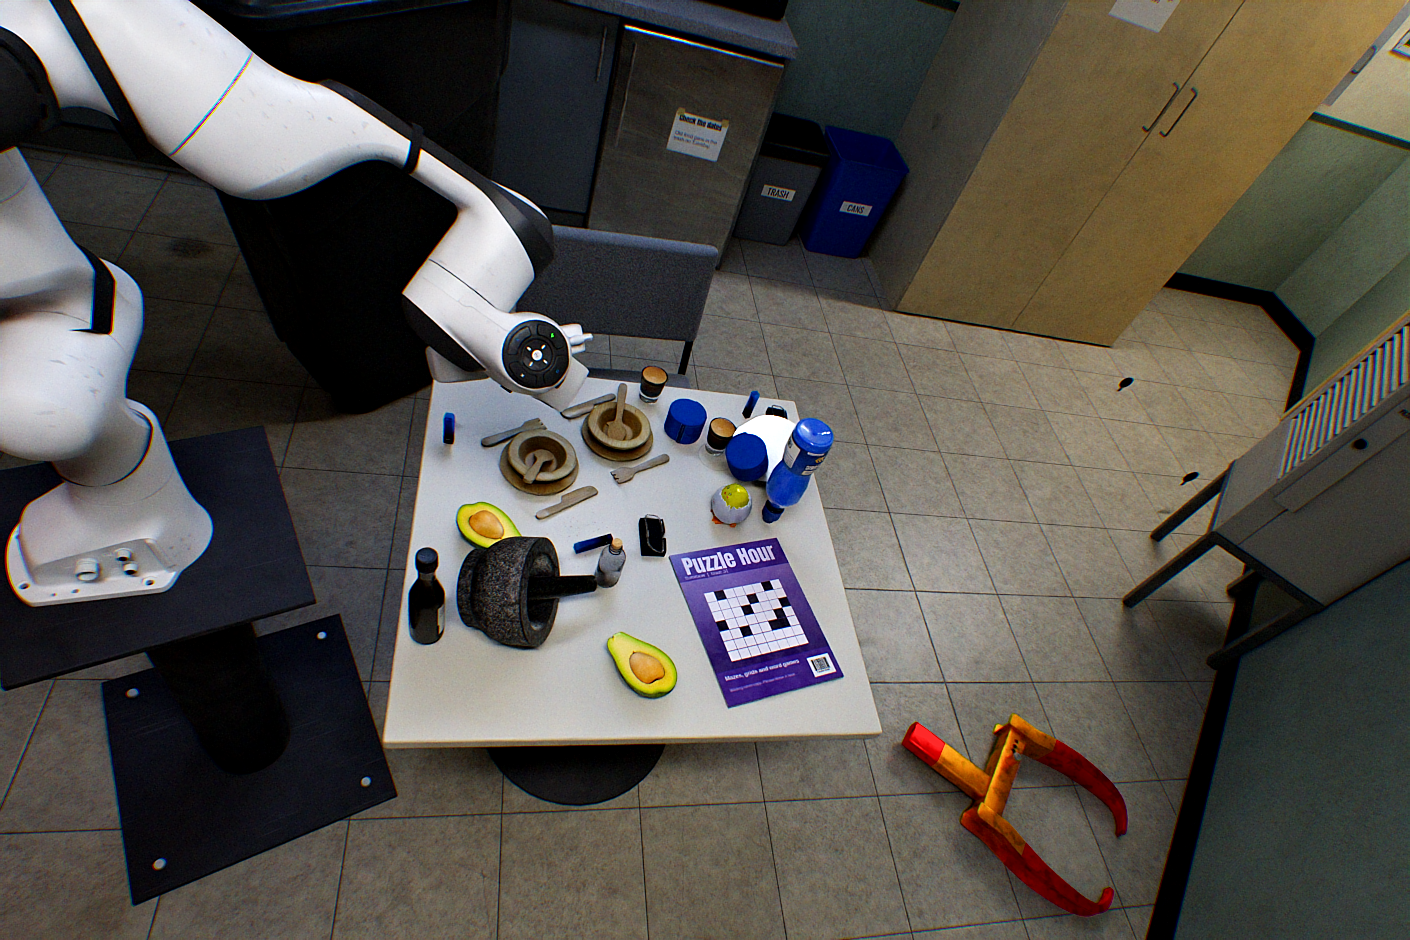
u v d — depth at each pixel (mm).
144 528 937
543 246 780
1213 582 2795
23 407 693
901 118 3353
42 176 2432
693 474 1399
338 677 1705
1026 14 2606
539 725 1031
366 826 1547
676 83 2515
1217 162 2944
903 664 2177
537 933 1513
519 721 1027
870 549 2421
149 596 980
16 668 886
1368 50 3253
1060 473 2950
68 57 535
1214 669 2508
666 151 2695
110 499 888
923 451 2800
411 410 2257
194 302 2283
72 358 733
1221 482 2604
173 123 571
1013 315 3440
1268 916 1568
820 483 2545
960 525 2607
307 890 1451
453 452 1278
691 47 2432
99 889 1364
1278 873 1629
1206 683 2462
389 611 1849
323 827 1524
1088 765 2051
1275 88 2732
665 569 1250
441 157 706
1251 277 4360
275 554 1065
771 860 1731
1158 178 2968
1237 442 3474
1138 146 2847
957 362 3235
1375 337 3364
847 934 1675
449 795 1628
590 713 1062
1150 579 2492
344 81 1435
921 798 1931
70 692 1547
